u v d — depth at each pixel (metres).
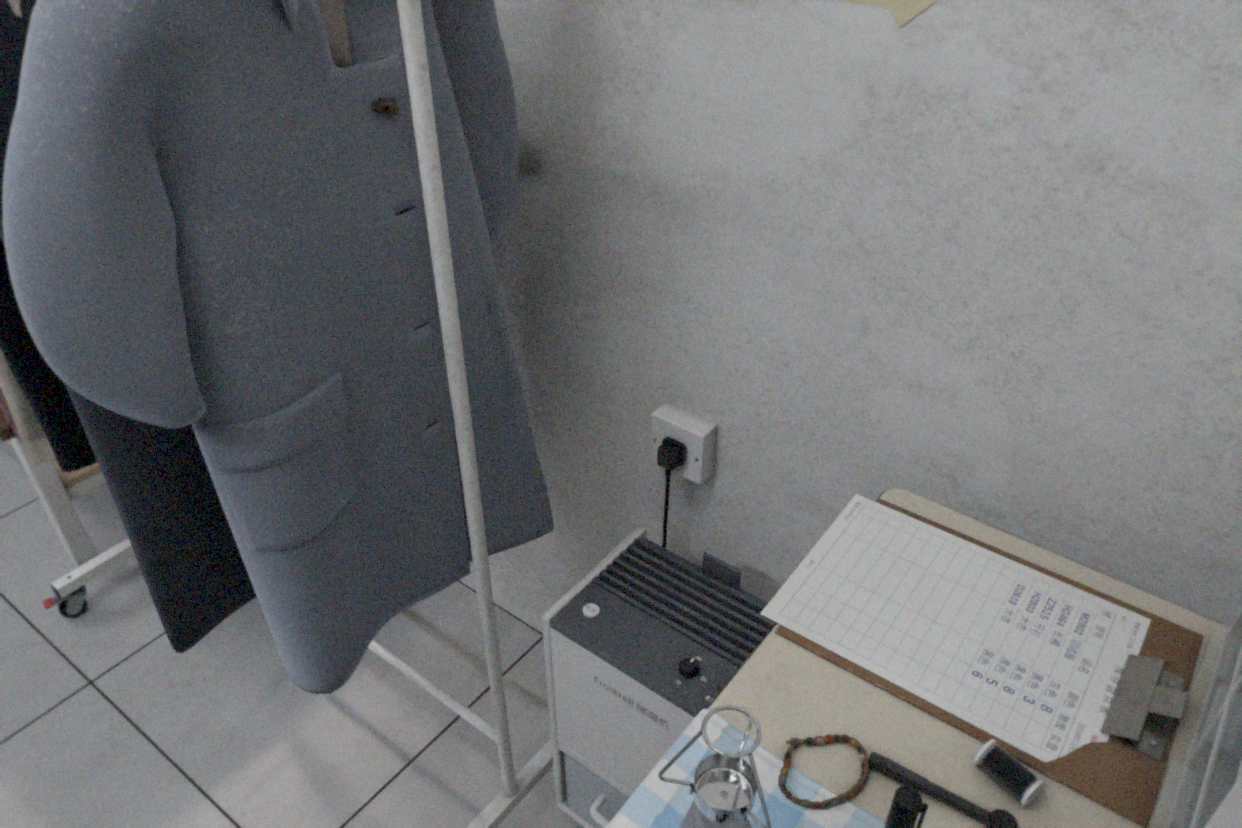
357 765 1.587
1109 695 0.794
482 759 1.597
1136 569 0.960
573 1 1.053
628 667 1.140
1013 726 0.769
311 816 1.513
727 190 1.047
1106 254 0.829
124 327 0.749
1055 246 0.853
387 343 0.984
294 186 0.826
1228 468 0.853
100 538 2.033
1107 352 0.871
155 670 1.748
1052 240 0.852
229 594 1.188
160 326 0.765
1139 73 0.747
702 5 0.956
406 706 1.684
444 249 0.881
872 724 0.774
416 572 1.183
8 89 0.776
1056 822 0.704
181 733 1.638
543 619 1.208
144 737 1.631
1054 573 0.909
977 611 0.869
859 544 0.940
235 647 1.792
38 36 0.658
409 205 0.928
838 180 0.957
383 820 1.507
